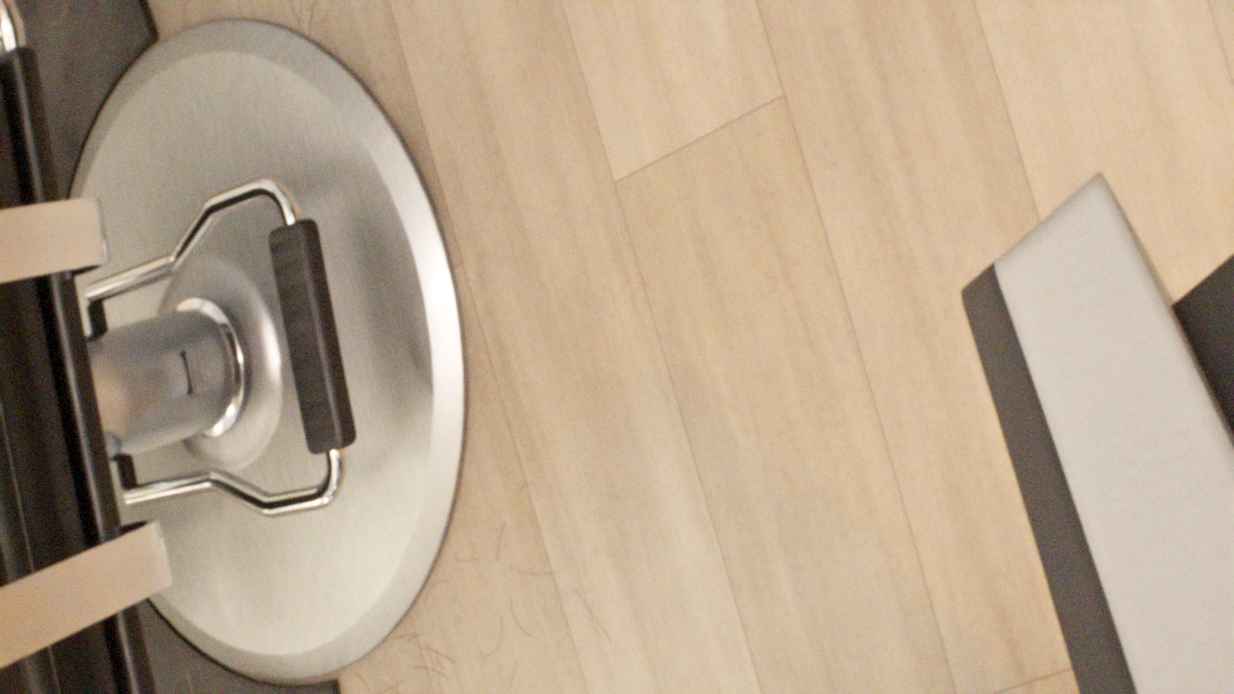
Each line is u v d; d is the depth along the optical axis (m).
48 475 1.138
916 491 1.342
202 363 1.545
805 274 1.365
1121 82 1.217
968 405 1.311
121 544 1.108
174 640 1.773
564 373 1.491
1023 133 1.260
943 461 1.328
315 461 1.598
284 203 1.324
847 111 1.328
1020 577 1.308
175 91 1.646
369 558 1.599
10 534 1.121
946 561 1.337
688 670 1.469
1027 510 0.050
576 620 1.520
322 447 1.329
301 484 1.611
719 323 1.409
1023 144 1.261
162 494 1.466
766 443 1.403
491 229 1.509
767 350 1.391
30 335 1.141
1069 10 1.229
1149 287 0.052
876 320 1.340
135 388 1.462
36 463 1.131
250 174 1.596
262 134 1.589
